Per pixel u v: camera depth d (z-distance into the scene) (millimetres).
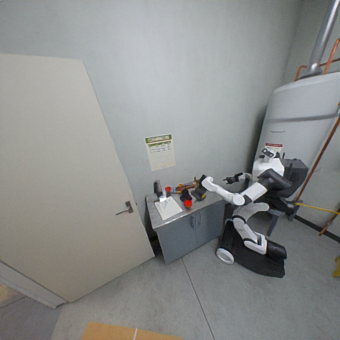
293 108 1026
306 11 1186
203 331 919
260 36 1145
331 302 983
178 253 1264
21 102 543
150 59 867
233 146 1611
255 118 1571
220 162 1631
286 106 1060
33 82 536
